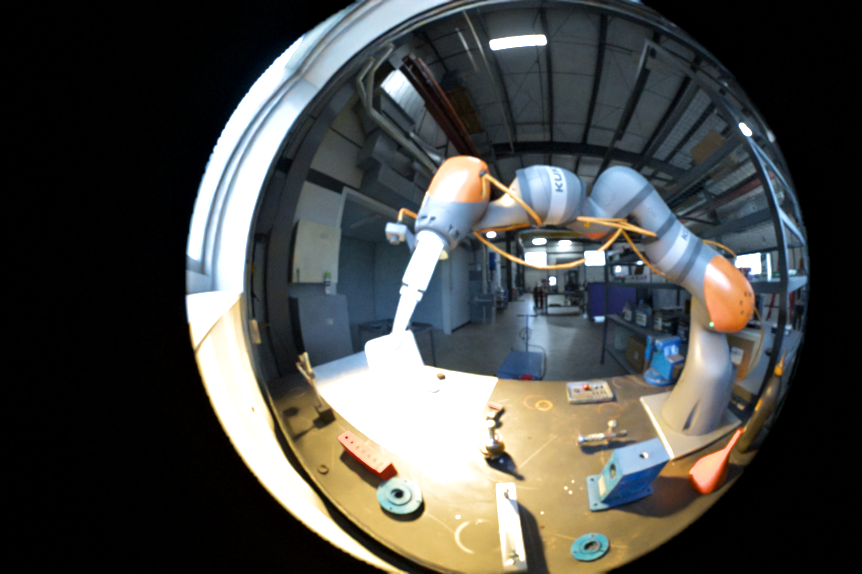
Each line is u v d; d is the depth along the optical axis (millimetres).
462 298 5313
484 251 5508
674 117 382
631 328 1480
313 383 271
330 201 1370
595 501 111
